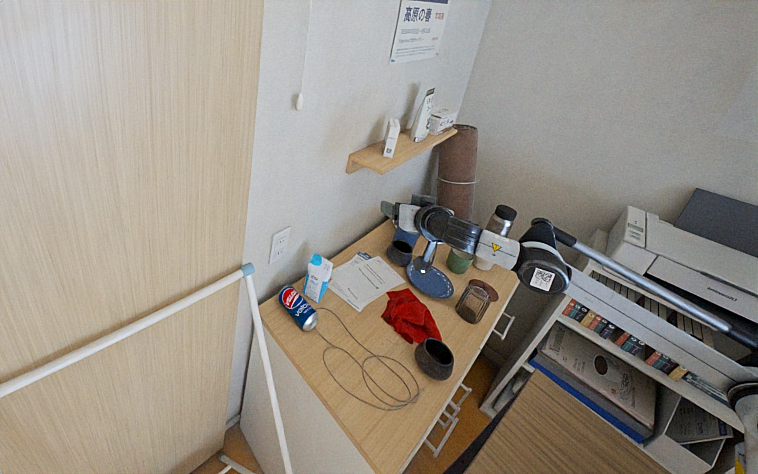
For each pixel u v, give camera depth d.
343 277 0.939
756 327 0.577
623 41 0.870
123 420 0.656
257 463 1.022
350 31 0.706
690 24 0.745
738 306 0.579
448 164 1.228
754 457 0.245
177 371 0.703
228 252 0.646
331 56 0.695
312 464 0.714
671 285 0.706
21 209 0.382
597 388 0.839
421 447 1.043
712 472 0.640
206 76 0.471
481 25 1.191
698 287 0.634
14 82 0.333
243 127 0.548
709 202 0.739
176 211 0.527
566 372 0.907
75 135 0.391
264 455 0.965
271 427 0.886
